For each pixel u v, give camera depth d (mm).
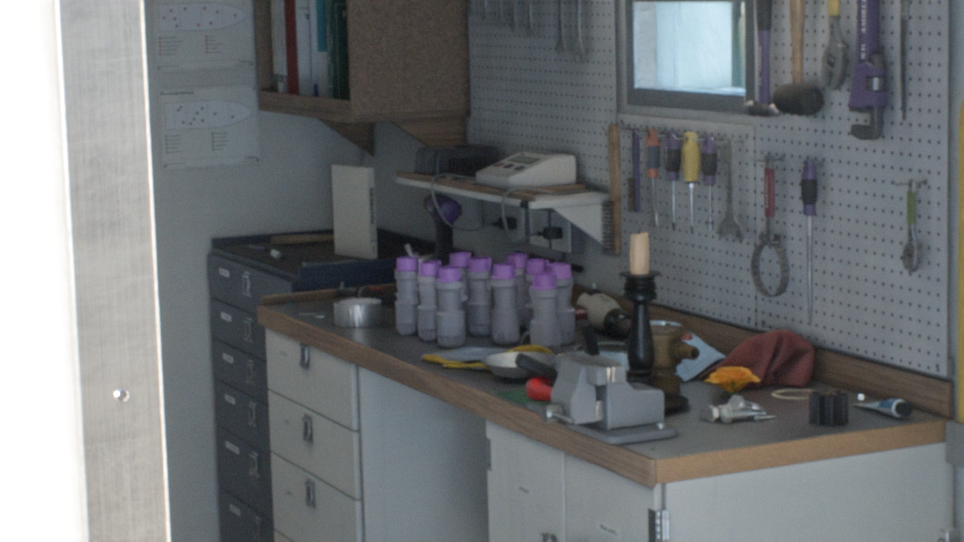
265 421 5236
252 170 5648
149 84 5497
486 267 4356
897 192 3533
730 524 3302
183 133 5550
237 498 5508
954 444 3383
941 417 3470
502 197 4431
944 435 3465
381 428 4430
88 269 1159
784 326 3884
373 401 4414
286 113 5389
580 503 3481
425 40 5030
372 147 5688
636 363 3577
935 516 3477
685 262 4193
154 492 1191
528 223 4810
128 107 1158
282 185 5690
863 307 3651
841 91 3655
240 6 5577
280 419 4838
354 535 4462
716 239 4078
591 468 3433
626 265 4417
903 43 3433
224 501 5606
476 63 5009
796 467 3344
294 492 4792
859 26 3529
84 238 1156
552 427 3520
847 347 3705
